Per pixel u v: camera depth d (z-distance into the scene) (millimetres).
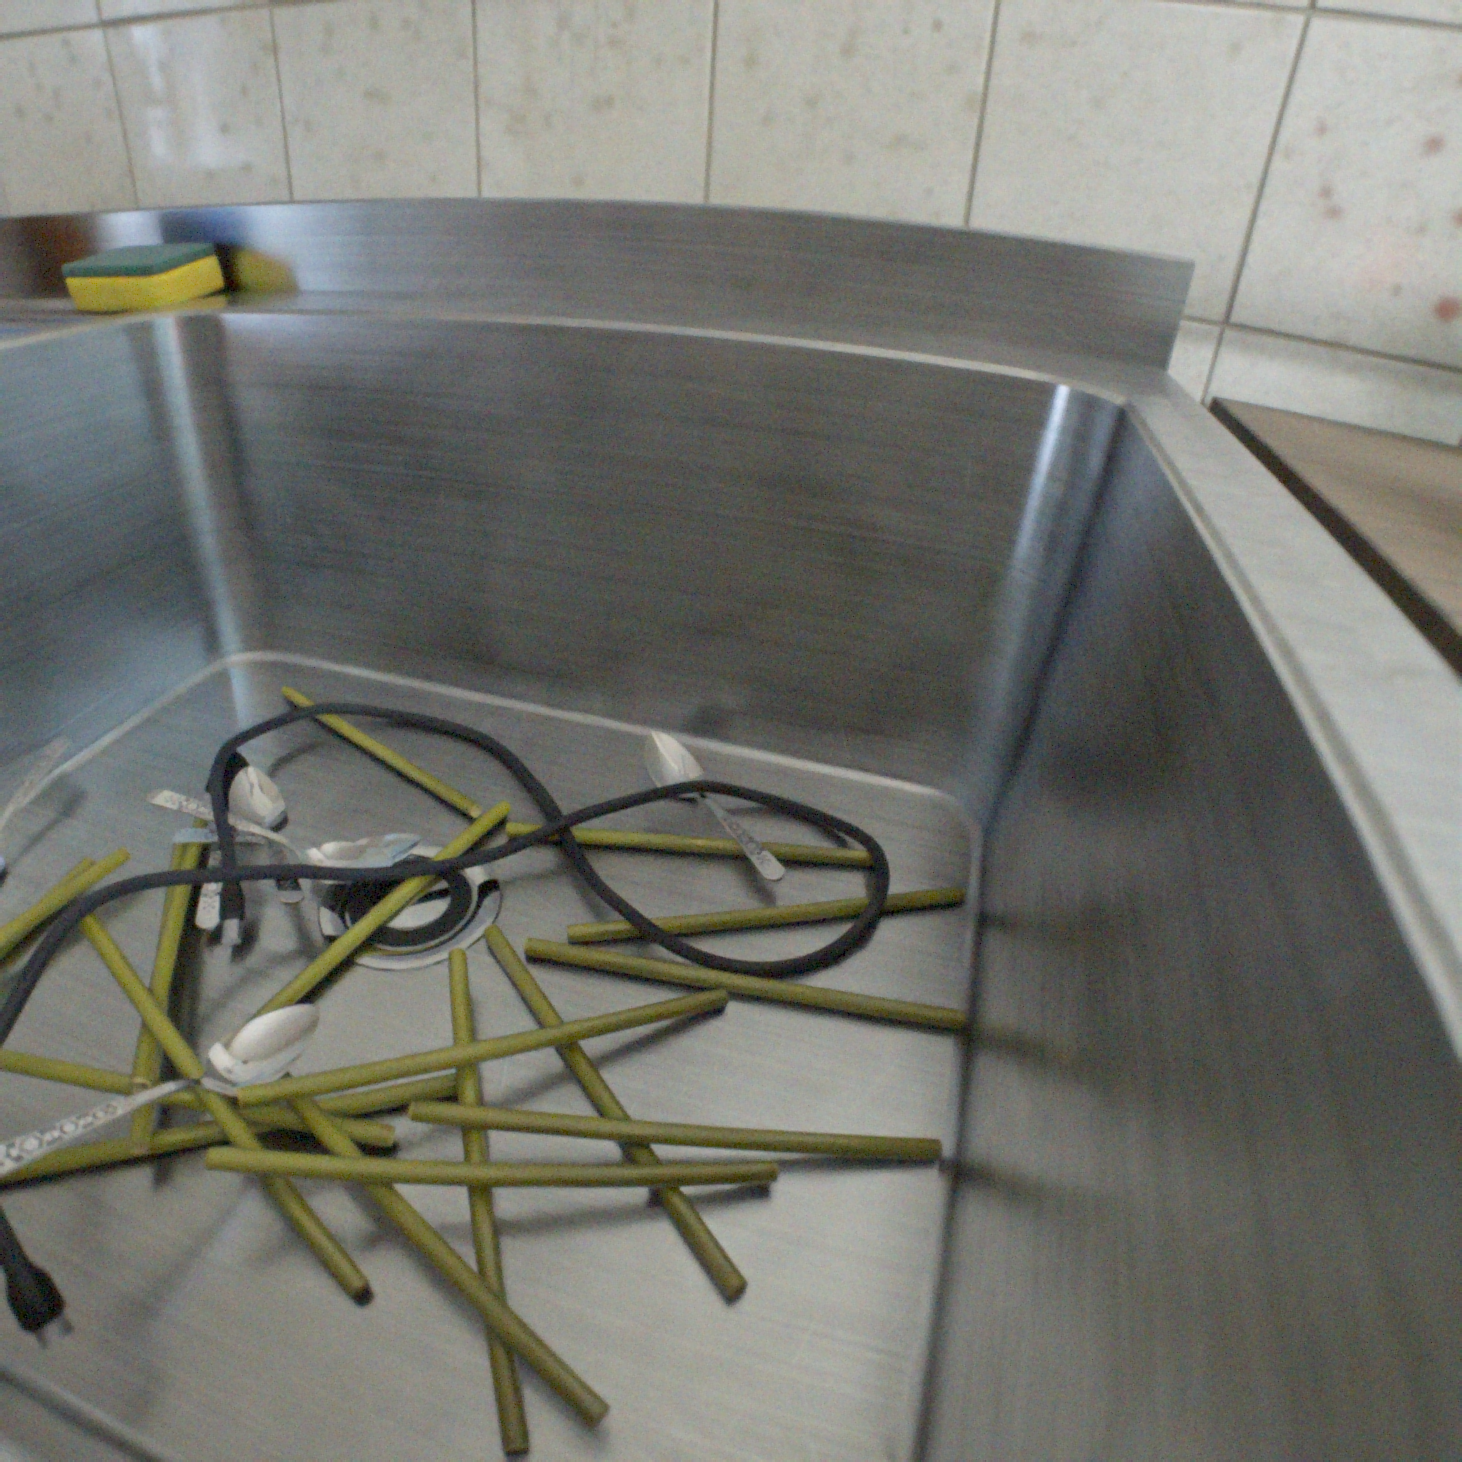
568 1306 272
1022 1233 214
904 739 515
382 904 409
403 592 564
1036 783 375
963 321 468
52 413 443
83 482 473
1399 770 121
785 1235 297
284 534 569
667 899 439
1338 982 109
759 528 477
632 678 547
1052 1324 173
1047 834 327
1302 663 150
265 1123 306
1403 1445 71
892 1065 362
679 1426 242
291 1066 311
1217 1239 119
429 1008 373
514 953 393
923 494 442
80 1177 289
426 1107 305
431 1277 276
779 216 464
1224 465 274
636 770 528
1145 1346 129
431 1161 286
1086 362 444
